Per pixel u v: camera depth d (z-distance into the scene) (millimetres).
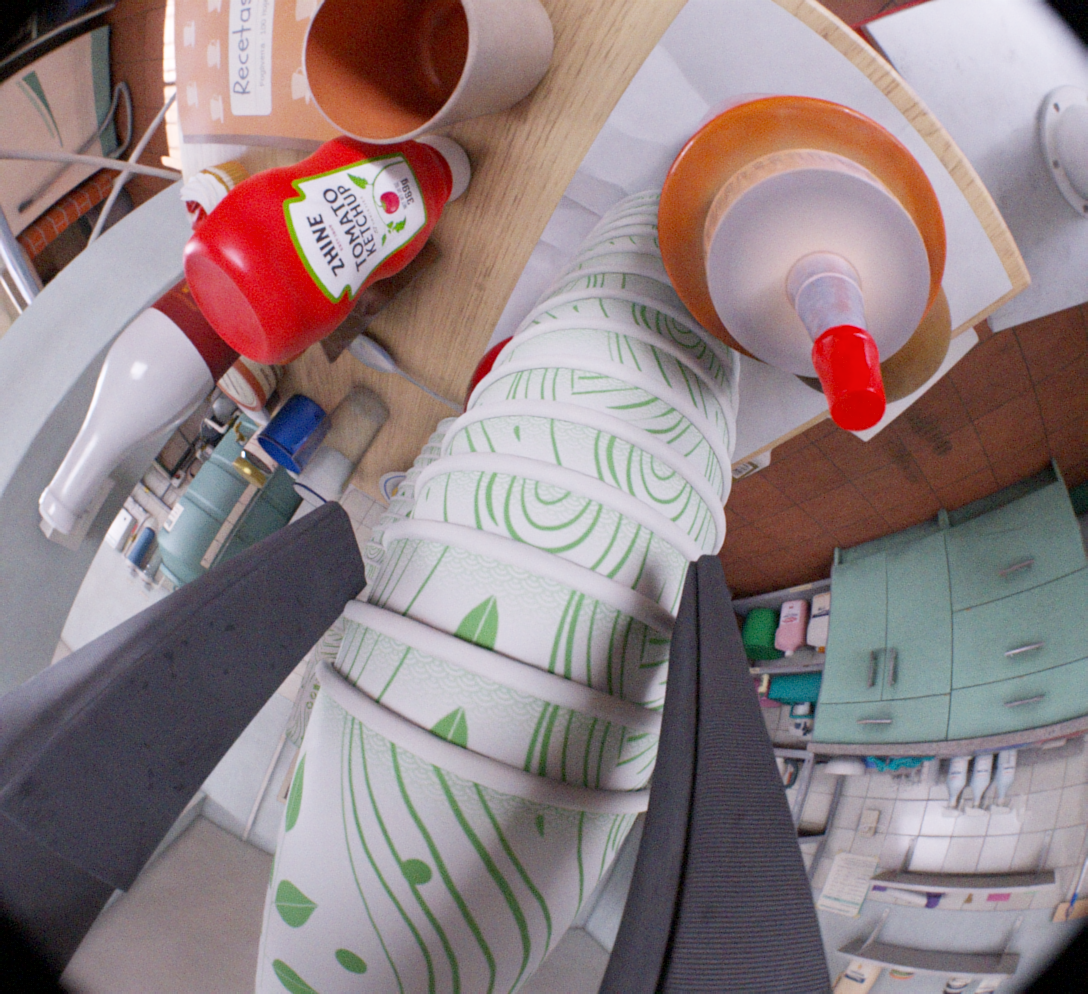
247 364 358
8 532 162
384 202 134
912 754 681
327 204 111
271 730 1496
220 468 1723
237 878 828
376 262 148
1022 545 630
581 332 94
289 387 470
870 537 1320
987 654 619
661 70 106
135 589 1754
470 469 75
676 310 98
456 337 299
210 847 906
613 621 60
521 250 218
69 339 225
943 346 102
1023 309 166
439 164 156
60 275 220
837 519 1329
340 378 407
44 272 787
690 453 84
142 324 152
